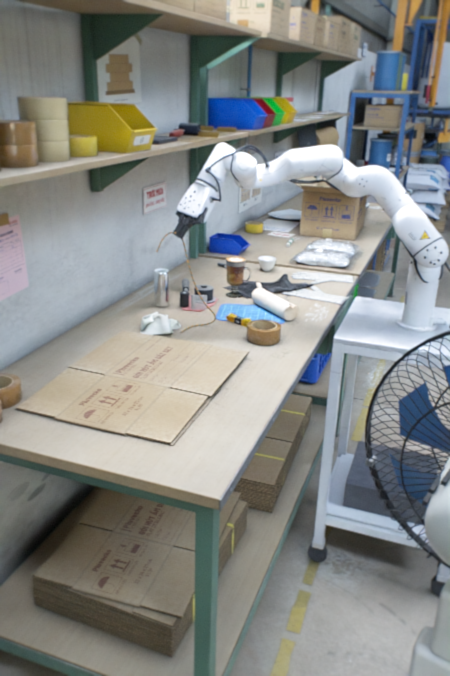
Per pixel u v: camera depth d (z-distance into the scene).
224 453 1.367
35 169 1.373
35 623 1.728
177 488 1.246
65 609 1.731
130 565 1.774
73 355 1.831
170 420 1.470
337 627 1.989
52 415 1.486
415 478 0.892
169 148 1.931
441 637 0.866
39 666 1.833
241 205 3.465
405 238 1.829
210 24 2.028
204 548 1.303
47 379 1.681
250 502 2.199
